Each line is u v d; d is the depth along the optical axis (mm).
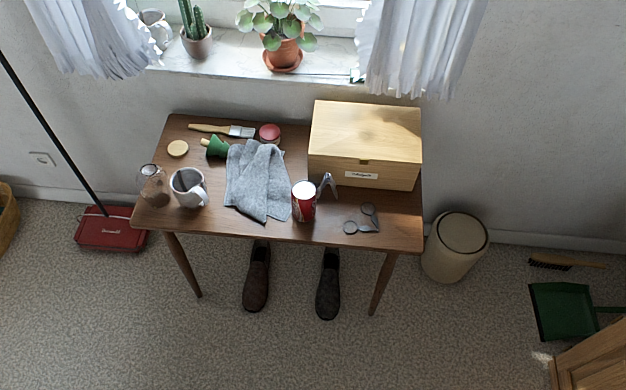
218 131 1419
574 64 1187
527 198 1699
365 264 1904
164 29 1325
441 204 1792
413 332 1752
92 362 1686
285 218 1254
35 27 1274
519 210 1769
